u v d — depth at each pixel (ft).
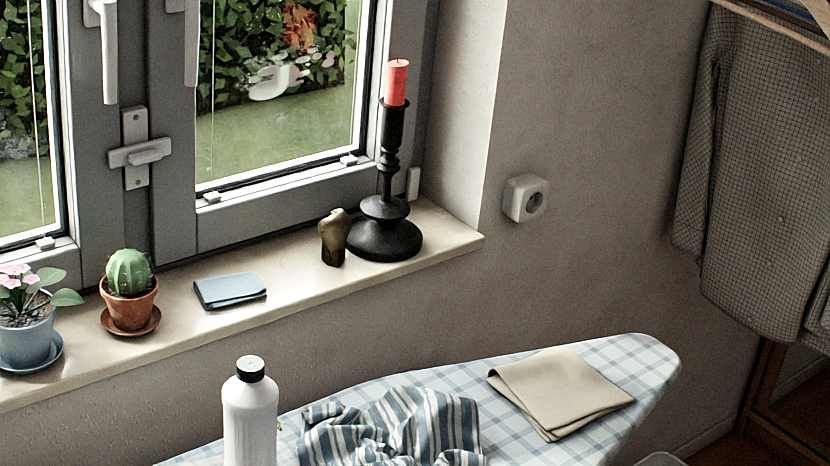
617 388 5.231
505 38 5.369
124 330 4.802
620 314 7.331
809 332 6.486
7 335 4.362
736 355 8.942
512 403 5.115
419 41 5.610
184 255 5.269
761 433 9.396
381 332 5.797
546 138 5.938
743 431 9.528
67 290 4.520
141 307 4.732
